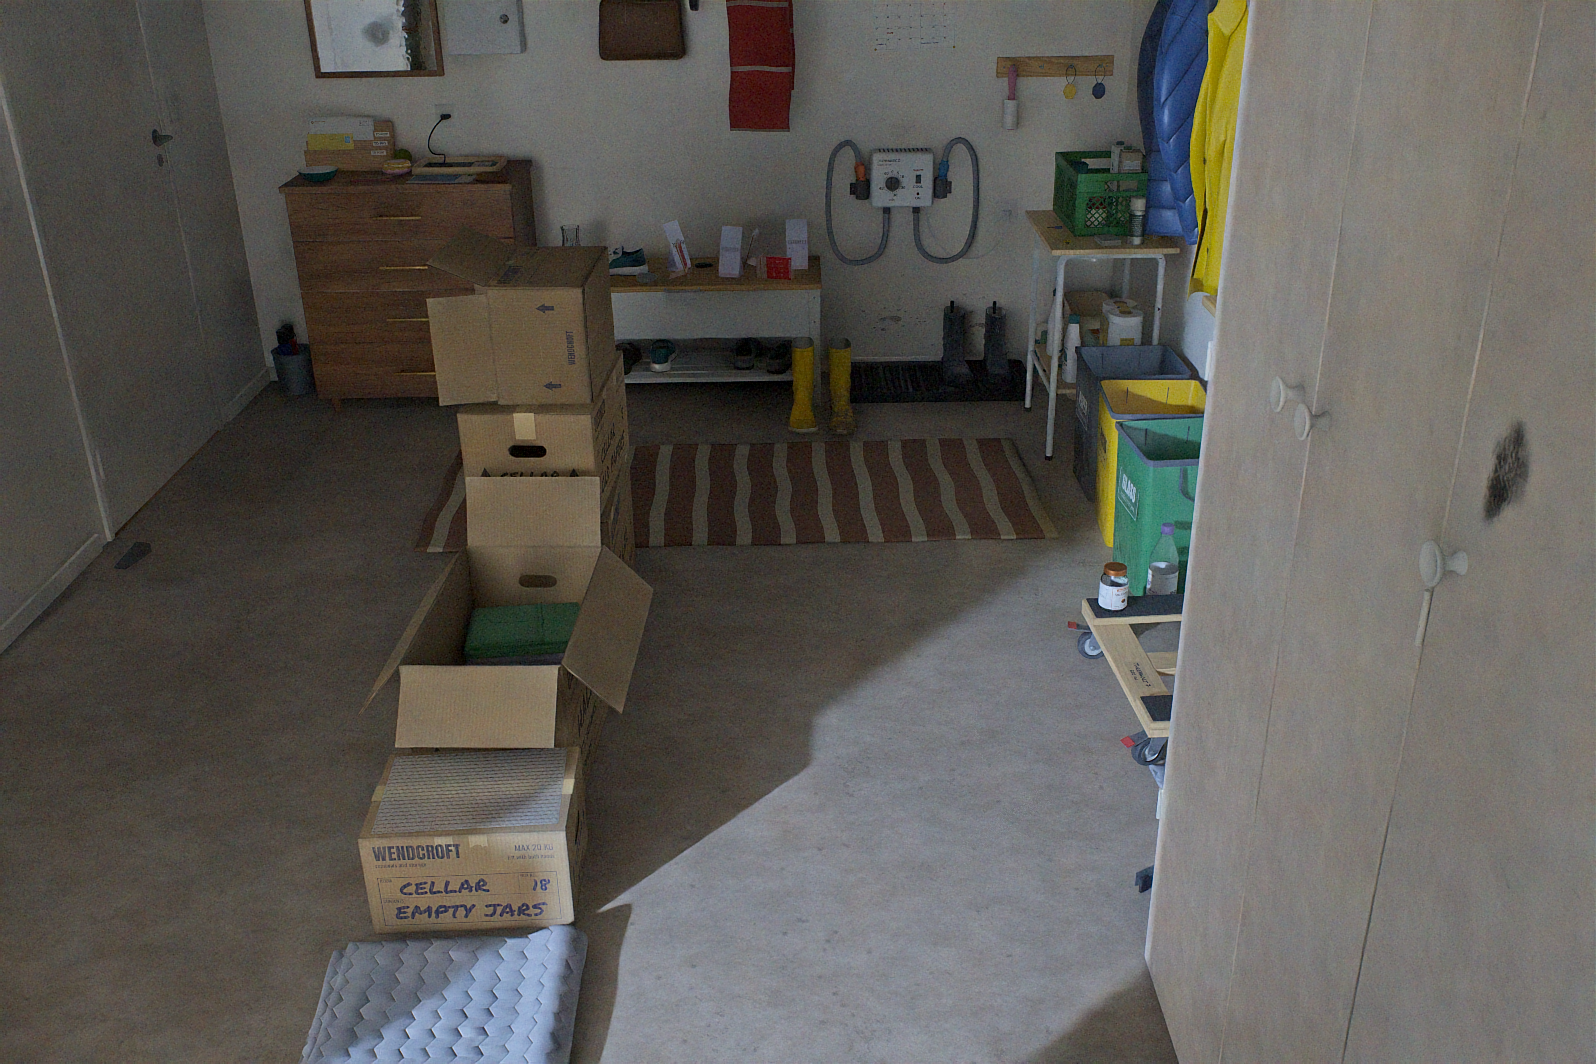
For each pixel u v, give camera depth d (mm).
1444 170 1372
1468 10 1318
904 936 2720
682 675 3599
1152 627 3788
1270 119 1870
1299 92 1761
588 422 3414
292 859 2956
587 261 3542
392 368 5237
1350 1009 1644
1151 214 4145
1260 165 1913
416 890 2703
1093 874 2877
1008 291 5580
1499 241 1270
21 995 2610
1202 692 2231
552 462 3462
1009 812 3066
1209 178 3655
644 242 5489
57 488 4070
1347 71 1608
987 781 3170
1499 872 1286
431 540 4312
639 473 4770
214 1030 2525
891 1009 2548
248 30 5155
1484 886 1314
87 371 4232
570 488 3384
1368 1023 1591
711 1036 2496
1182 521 3805
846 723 3390
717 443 5020
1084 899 2808
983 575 4074
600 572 3283
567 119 5294
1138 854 2932
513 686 2882
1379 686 1546
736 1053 2460
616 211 5438
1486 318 1294
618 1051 2467
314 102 5262
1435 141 1390
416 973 2613
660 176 5384
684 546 4273
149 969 2667
